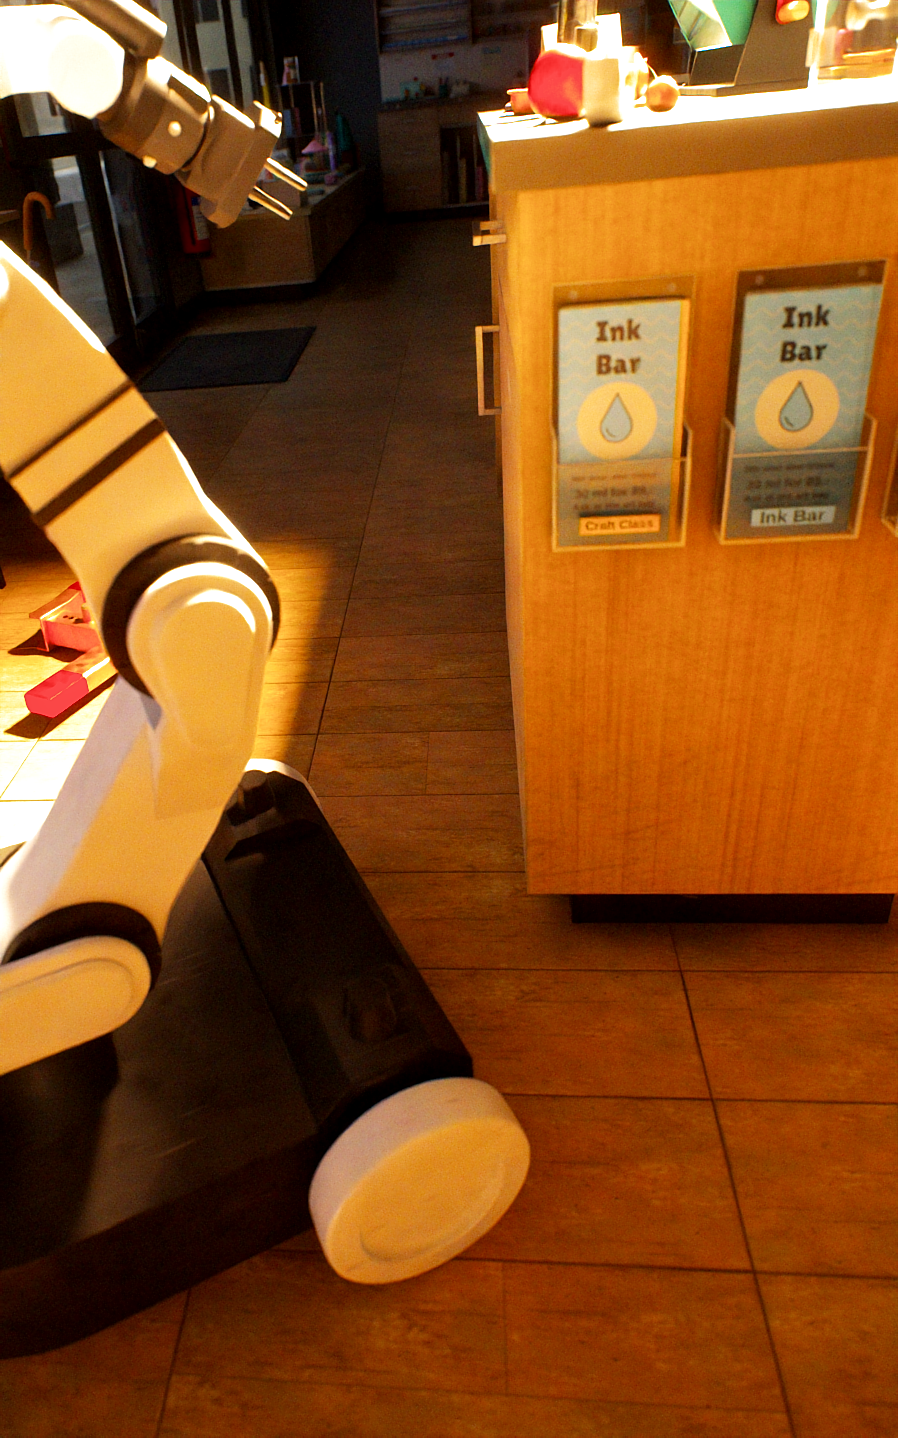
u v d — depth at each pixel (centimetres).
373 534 236.3
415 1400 78.6
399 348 409.4
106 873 83.0
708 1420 75.6
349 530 240.0
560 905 124.2
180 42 481.7
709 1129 96.2
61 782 158.1
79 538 69.5
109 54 82.0
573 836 109.2
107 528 70.0
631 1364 79.4
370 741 160.0
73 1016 82.3
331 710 169.4
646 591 93.0
